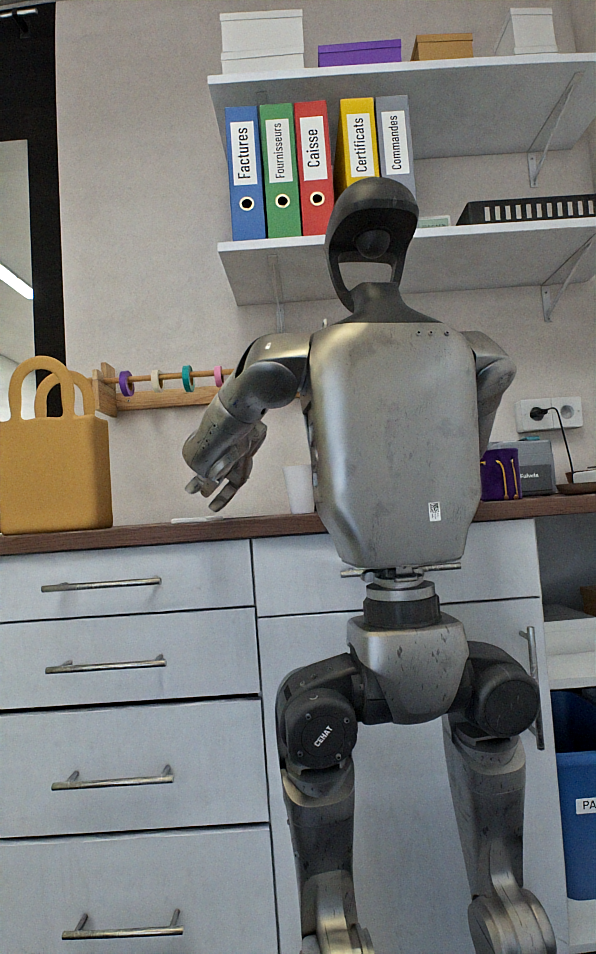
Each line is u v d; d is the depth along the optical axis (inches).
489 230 41.39
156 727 31.92
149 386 52.34
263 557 32.44
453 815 31.62
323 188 41.60
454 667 21.22
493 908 22.98
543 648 32.12
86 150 53.63
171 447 52.02
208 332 52.61
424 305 52.71
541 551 50.76
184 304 52.77
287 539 32.50
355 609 32.29
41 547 31.93
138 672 32.10
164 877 31.46
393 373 20.98
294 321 52.65
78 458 35.08
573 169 53.43
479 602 32.32
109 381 48.71
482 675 22.80
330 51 44.02
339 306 52.72
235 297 50.52
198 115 53.80
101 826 31.62
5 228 97.07
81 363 52.48
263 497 51.75
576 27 53.47
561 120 49.09
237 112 41.95
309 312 52.70
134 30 54.31
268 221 41.48
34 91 53.99
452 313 52.67
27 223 96.04
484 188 53.34
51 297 52.84
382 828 31.59
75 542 31.94
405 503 21.04
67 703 32.01
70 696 32.03
